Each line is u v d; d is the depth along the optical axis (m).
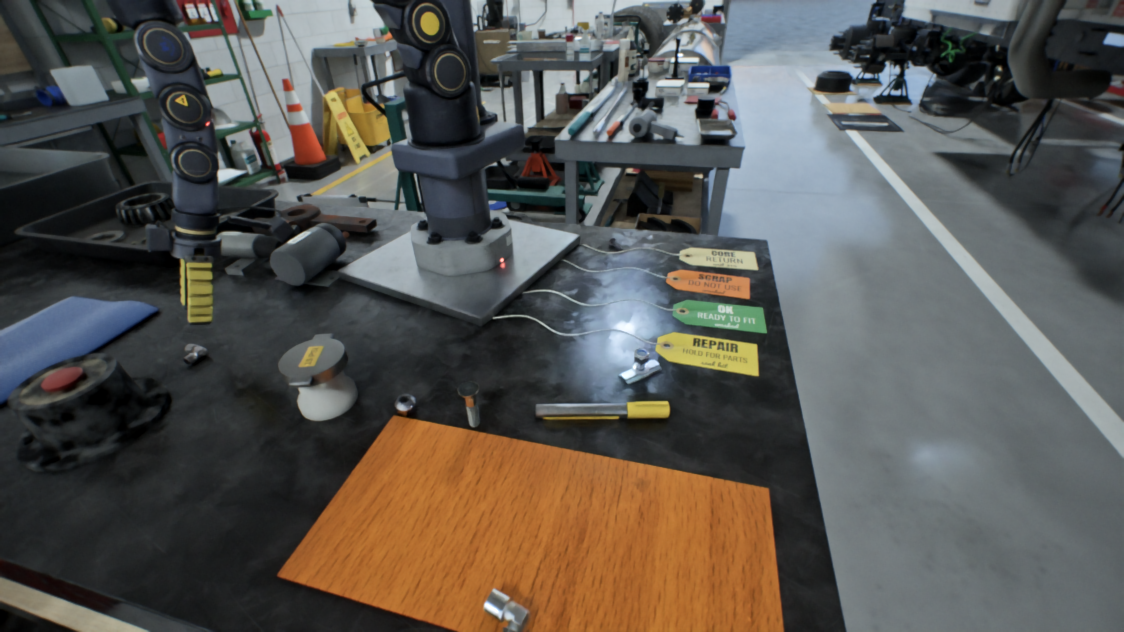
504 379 0.567
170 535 0.417
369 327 0.665
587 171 3.768
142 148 3.418
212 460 0.483
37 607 1.150
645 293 0.711
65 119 2.567
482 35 7.554
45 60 3.025
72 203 1.028
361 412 0.531
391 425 0.510
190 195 0.539
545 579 0.373
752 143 4.794
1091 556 1.358
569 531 0.404
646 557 0.384
